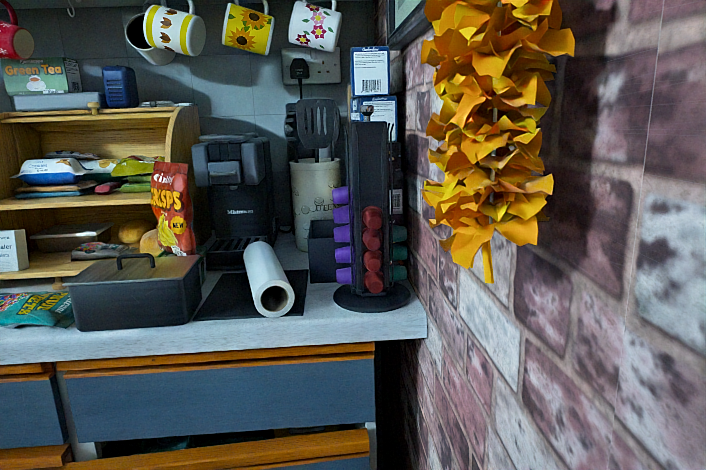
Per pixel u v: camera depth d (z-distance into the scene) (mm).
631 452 235
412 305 734
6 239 850
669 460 208
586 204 264
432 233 648
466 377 518
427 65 628
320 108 931
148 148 1146
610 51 235
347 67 1197
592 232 259
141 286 669
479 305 461
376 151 688
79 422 739
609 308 247
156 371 724
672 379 204
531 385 349
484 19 220
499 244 399
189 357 710
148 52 1009
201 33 945
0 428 733
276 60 1182
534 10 221
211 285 854
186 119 1036
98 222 1183
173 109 1041
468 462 527
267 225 1022
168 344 683
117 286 666
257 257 804
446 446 629
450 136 255
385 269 734
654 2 203
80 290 663
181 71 1174
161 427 750
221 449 750
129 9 1132
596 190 253
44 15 1124
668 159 200
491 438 445
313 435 767
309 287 826
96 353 679
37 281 911
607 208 244
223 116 1207
